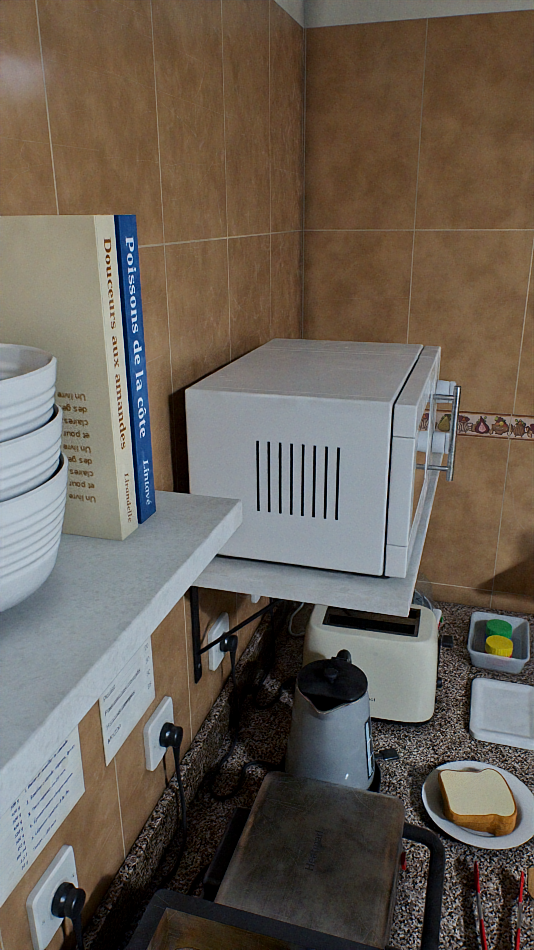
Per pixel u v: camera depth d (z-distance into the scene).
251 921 0.808
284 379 1.023
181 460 1.080
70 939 0.886
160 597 0.452
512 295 1.544
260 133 1.285
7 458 0.363
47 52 0.674
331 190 1.579
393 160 1.522
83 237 0.449
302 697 1.156
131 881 0.998
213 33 1.042
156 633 1.052
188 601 1.164
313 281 1.659
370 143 1.524
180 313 1.024
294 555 1.009
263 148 1.309
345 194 1.573
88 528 0.527
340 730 1.138
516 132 1.438
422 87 1.460
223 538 0.560
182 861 1.105
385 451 0.918
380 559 0.972
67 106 0.713
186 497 0.601
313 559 1.003
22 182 0.657
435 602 1.830
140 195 0.876
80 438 0.502
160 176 0.923
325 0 1.457
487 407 1.640
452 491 1.733
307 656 1.402
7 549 0.379
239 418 0.962
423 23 1.421
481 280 1.552
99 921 0.927
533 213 1.478
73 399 0.492
